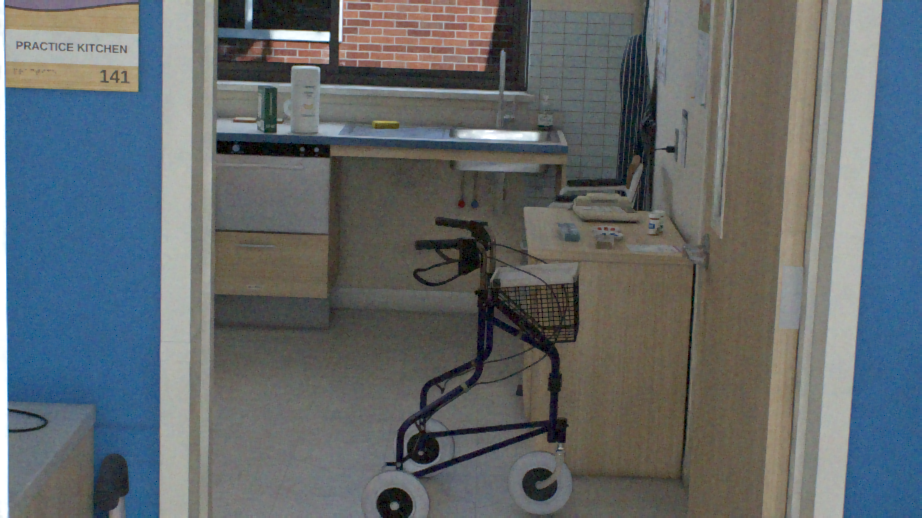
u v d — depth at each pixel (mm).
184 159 2977
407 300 8309
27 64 2956
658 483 5787
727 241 3891
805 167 3190
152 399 3062
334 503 5462
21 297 3034
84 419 2976
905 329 3022
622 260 5713
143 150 2987
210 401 3185
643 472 5840
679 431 5813
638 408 5802
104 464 2287
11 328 3044
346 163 8213
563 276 5180
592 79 8127
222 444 6044
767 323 3320
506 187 8222
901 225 2991
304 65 8305
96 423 3071
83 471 3001
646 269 5721
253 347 7468
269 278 7701
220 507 5384
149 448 3078
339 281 8311
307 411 6501
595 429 5816
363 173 8220
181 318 3024
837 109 2996
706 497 4073
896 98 2953
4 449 587
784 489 3295
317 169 7615
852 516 3081
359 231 8268
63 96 2973
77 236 3014
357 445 6091
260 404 6573
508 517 5390
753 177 3558
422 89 8198
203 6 3036
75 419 2964
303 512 5366
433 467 5228
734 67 3886
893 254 2999
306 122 7597
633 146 7411
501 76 7842
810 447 3119
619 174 7399
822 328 3053
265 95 7563
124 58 2952
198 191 3059
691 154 6016
